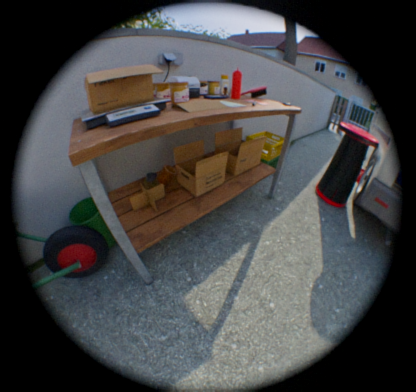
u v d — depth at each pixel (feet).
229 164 3.565
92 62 1.672
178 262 2.944
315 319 1.999
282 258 3.011
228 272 2.815
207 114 1.521
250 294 2.484
